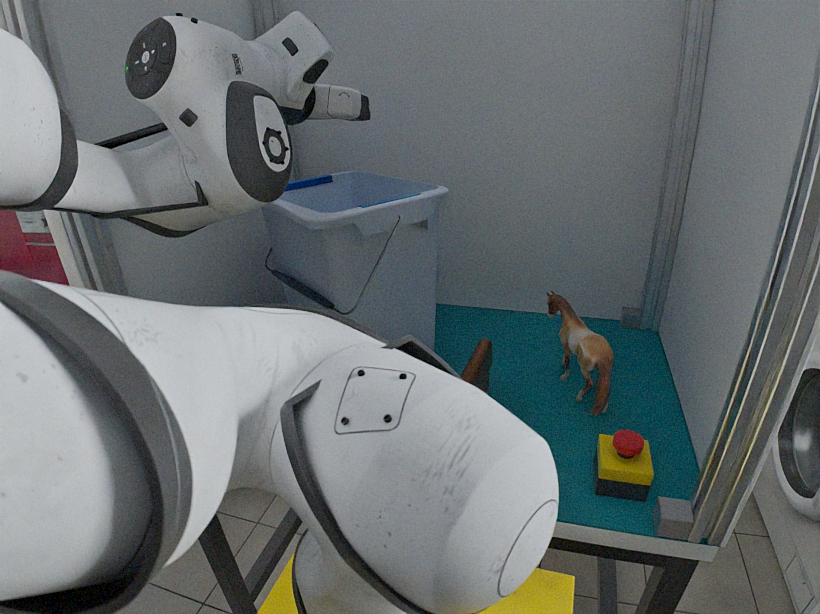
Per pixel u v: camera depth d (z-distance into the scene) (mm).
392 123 1010
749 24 562
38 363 120
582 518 588
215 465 158
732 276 600
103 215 410
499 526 180
